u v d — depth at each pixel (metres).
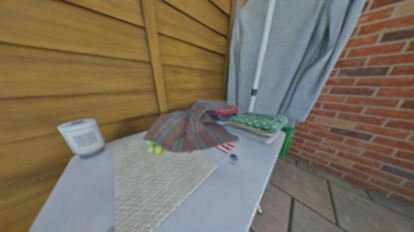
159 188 0.181
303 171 0.999
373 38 0.663
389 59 0.640
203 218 0.145
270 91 0.528
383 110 0.693
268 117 0.344
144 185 0.186
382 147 0.727
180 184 0.189
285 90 0.465
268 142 0.311
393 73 0.640
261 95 0.564
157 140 0.264
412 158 0.656
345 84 0.786
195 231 0.132
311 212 0.679
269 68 0.514
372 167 0.779
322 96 0.890
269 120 0.313
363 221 0.633
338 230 0.595
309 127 1.001
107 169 0.224
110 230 0.131
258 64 0.462
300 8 0.381
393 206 0.710
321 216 0.659
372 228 0.601
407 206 0.707
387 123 0.693
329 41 0.341
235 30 0.586
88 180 0.198
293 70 0.427
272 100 0.520
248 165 0.240
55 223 0.136
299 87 0.431
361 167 0.818
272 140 0.325
